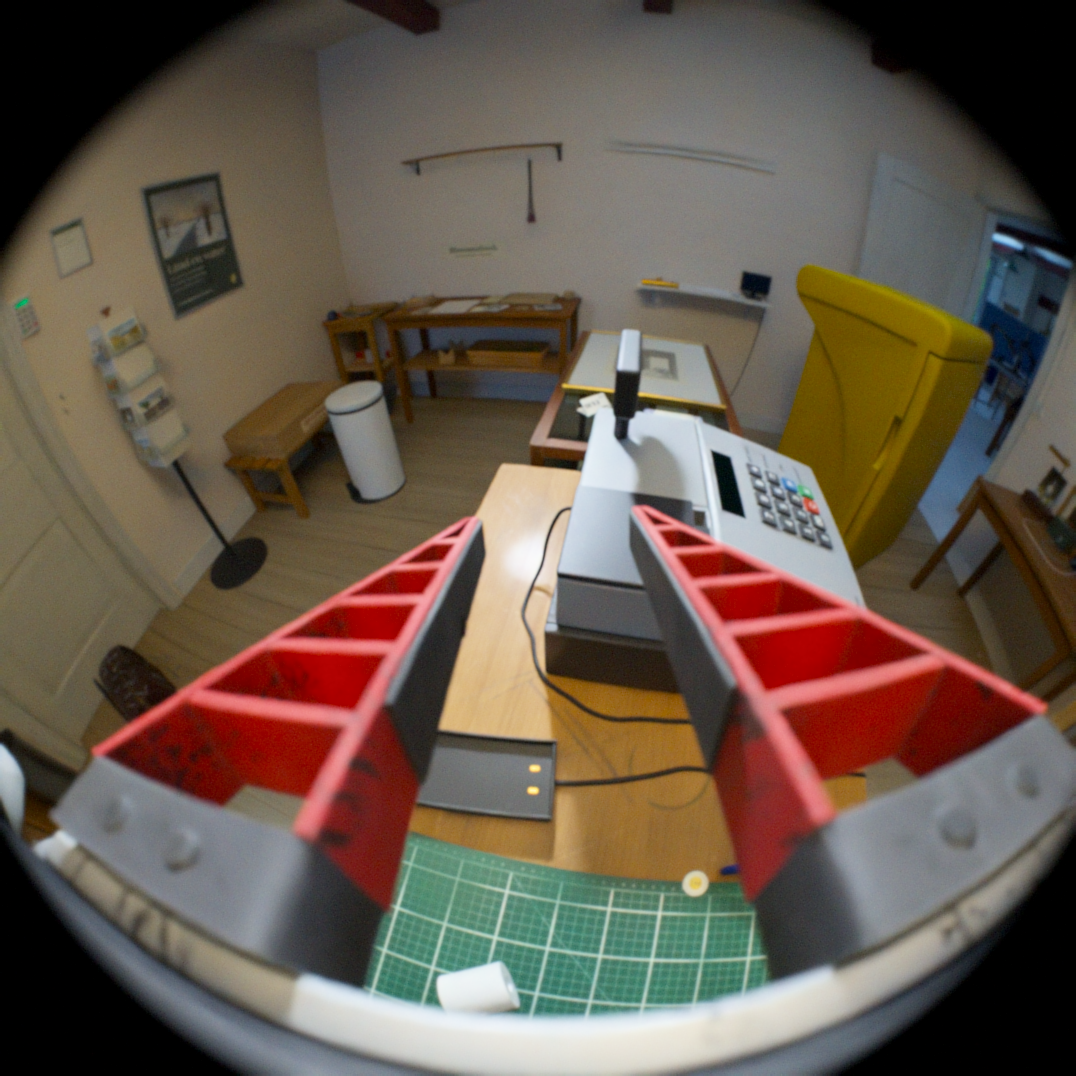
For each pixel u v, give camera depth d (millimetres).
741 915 265
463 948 260
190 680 1361
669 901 288
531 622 533
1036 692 883
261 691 55
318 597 1705
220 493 1887
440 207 2058
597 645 405
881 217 1315
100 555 1234
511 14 1036
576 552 370
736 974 220
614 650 406
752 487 472
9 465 706
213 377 1669
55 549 983
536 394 2936
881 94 823
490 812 341
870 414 1186
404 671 51
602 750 411
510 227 2105
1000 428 2453
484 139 1698
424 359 2613
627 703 449
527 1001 222
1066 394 764
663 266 2096
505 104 1514
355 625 71
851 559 1545
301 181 1719
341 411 1772
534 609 548
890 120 925
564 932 273
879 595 1610
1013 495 1066
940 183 982
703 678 53
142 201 851
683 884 297
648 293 2244
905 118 861
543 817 337
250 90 989
